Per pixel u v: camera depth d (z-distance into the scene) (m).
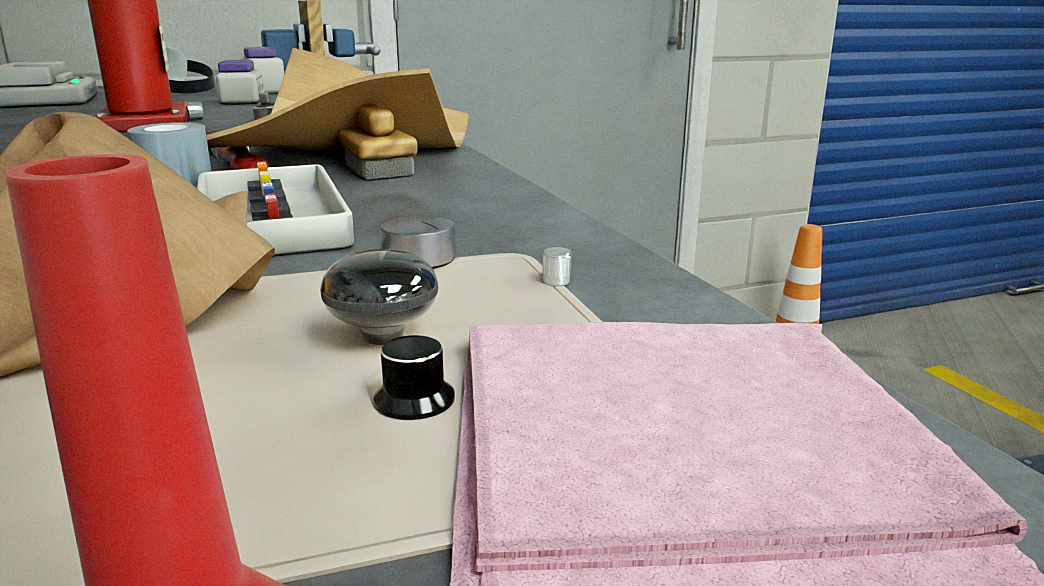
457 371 0.302
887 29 2.348
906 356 2.378
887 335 2.529
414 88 0.643
